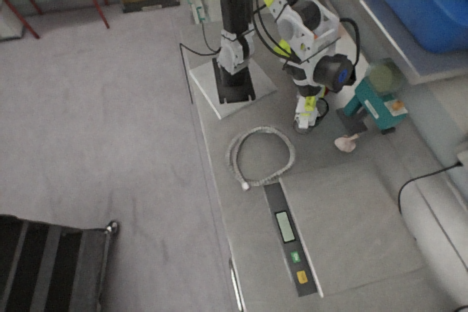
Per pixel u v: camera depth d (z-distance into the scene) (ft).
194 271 4.490
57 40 7.192
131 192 5.151
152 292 4.339
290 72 1.633
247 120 2.492
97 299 3.827
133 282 4.407
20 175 5.310
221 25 3.139
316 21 1.428
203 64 2.763
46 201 5.058
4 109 6.084
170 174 5.335
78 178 5.285
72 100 6.217
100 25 7.495
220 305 4.256
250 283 1.840
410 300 1.796
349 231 1.868
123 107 6.127
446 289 1.828
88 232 3.741
